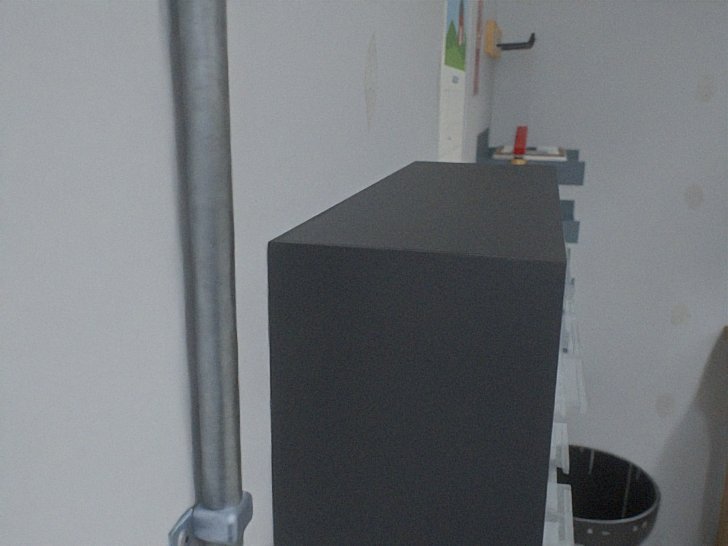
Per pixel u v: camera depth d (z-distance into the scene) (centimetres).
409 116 77.4
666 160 187.5
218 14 26.9
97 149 23.4
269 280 39.4
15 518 21.0
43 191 21.0
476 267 36.4
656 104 184.9
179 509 31.3
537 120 192.8
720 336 195.0
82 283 23.2
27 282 20.7
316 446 41.3
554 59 188.1
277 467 42.3
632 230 193.8
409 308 37.8
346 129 53.1
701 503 207.6
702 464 204.7
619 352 202.7
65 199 22.0
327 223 44.1
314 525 42.6
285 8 39.2
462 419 38.6
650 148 187.7
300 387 40.6
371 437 40.2
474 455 39.0
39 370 21.5
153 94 26.7
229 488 31.8
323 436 41.0
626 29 182.4
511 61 190.9
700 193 187.4
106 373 24.9
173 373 29.8
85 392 23.8
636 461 209.3
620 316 200.2
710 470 204.6
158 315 28.3
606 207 194.0
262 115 37.1
